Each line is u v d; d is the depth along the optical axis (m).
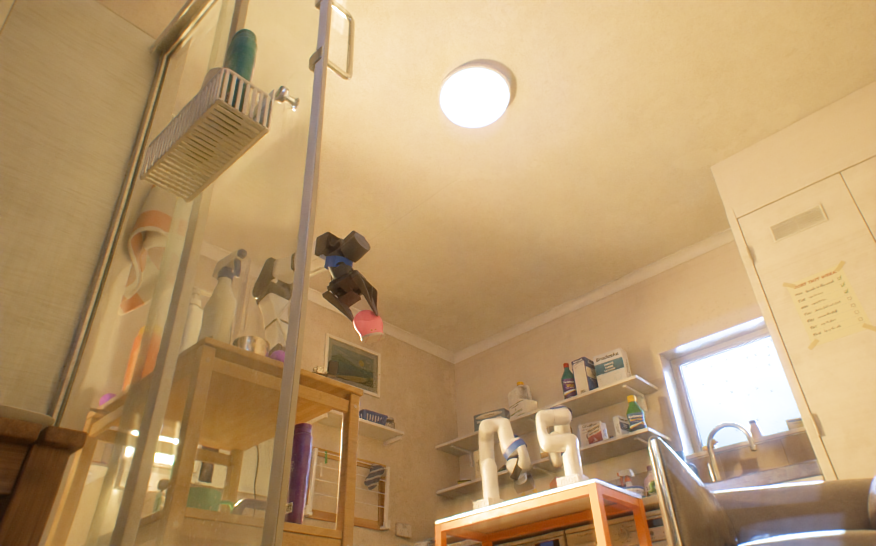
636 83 2.830
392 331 4.547
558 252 3.865
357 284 1.590
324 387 1.480
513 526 3.168
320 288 4.078
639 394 3.718
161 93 1.959
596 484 2.585
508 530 3.189
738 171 3.177
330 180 3.247
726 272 3.712
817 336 2.635
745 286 3.603
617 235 3.750
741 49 2.717
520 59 2.693
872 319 2.530
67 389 1.451
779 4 2.558
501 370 4.603
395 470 4.063
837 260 2.697
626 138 3.102
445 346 4.831
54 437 0.857
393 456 4.098
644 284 4.053
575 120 2.988
